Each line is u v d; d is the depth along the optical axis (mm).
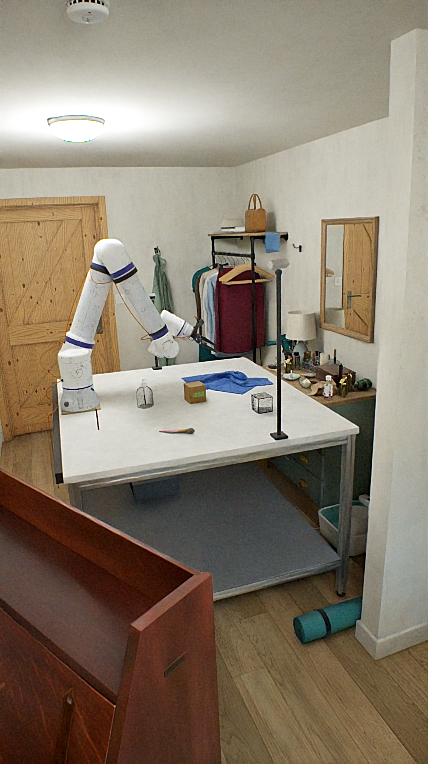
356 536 2711
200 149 3547
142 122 2590
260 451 2088
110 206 4334
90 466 1928
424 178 1562
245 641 2215
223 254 4367
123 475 1928
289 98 2216
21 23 1288
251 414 2404
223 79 1897
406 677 1984
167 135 2976
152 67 1719
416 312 1686
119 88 1954
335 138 3108
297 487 3541
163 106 2276
